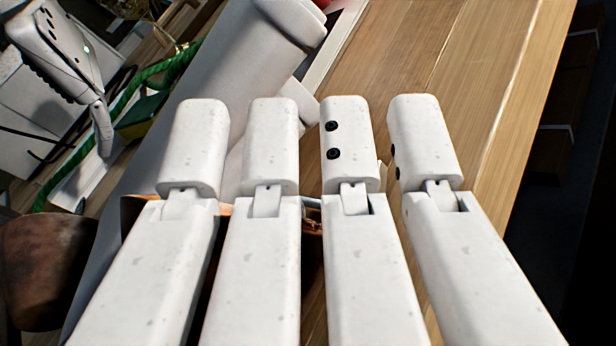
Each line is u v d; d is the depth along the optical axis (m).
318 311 0.143
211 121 0.091
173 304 0.057
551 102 0.847
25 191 0.905
